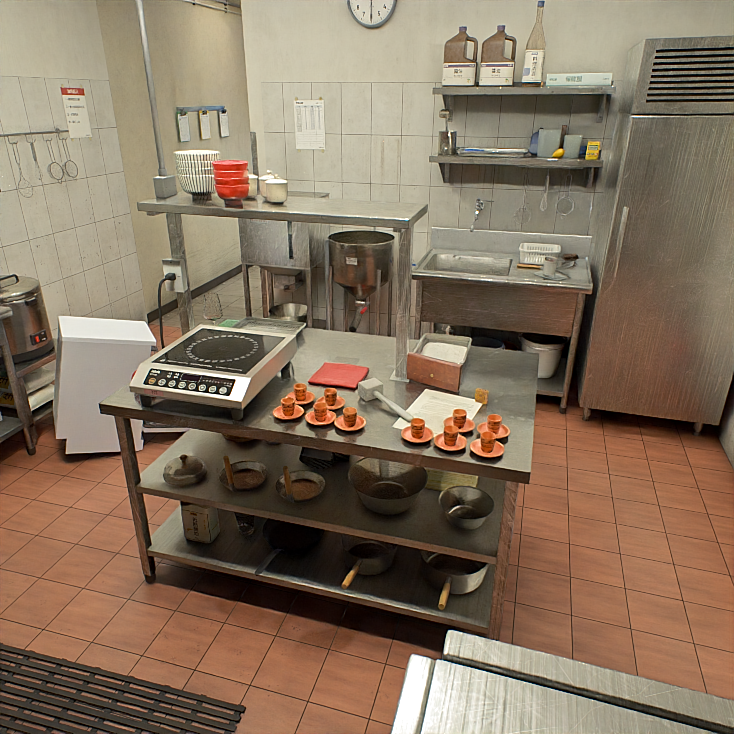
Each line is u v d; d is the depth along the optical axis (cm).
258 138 411.3
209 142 556.8
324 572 218.3
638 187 289.9
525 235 385.0
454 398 206.0
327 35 373.5
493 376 222.2
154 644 210.8
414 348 246.4
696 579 240.4
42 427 345.6
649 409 331.0
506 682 48.4
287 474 197.7
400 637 213.5
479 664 50.0
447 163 382.3
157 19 468.1
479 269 389.6
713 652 209.7
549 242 382.6
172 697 192.7
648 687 48.2
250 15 381.8
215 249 589.1
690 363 315.3
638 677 49.0
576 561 248.6
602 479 301.2
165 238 509.0
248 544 231.6
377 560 212.9
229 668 202.1
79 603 227.7
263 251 389.5
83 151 410.0
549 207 376.0
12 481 298.2
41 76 371.2
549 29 339.8
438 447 177.4
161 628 217.0
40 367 344.0
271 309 428.0
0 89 345.7
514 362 233.9
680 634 216.3
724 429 330.7
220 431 191.9
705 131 273.9
